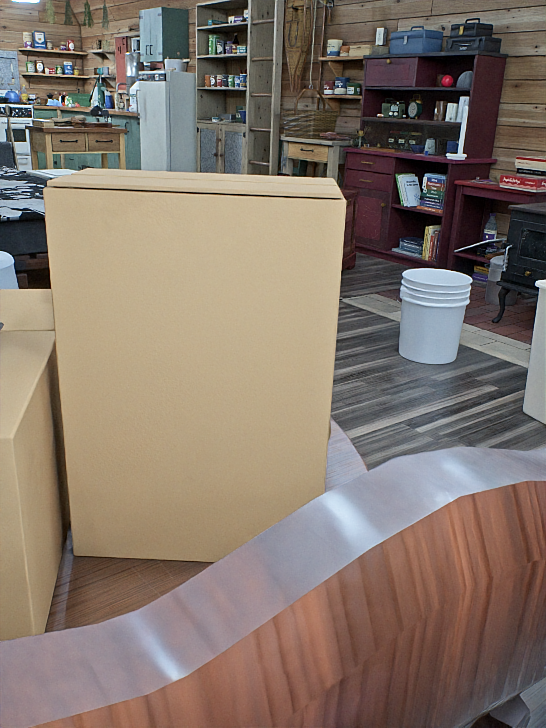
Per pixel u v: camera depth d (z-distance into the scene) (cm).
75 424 45.4
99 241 40.9
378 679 10.3
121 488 47.2
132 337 43.1
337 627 9.8
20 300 54.2
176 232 40.6
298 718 9.6
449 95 473.5
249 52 571.7
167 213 40.2
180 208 40.1
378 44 485.1
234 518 47.8
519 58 427.7
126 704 8.3
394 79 473.2
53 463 46.3
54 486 46.6
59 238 40.9
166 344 43.2
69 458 46.4
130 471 46.6
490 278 390.6
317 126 526.5
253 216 40.1
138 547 48.9
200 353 43.4
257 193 39.6
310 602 9.6
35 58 917.0
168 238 40.7
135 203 40.0
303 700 9.5
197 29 648.5
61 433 50.0
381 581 10.1
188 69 738.0
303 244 40.7
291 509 47.4
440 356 298.0
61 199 40.1
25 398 38.8
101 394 44.6
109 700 8.2
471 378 285.6
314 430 45.1
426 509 10.7
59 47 930.6
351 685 10.0
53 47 926.1
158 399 44.6
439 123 449.8
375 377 282.5
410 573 10.4
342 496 11.2
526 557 11.8
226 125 638.3
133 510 47.8
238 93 670.6
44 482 42.9
